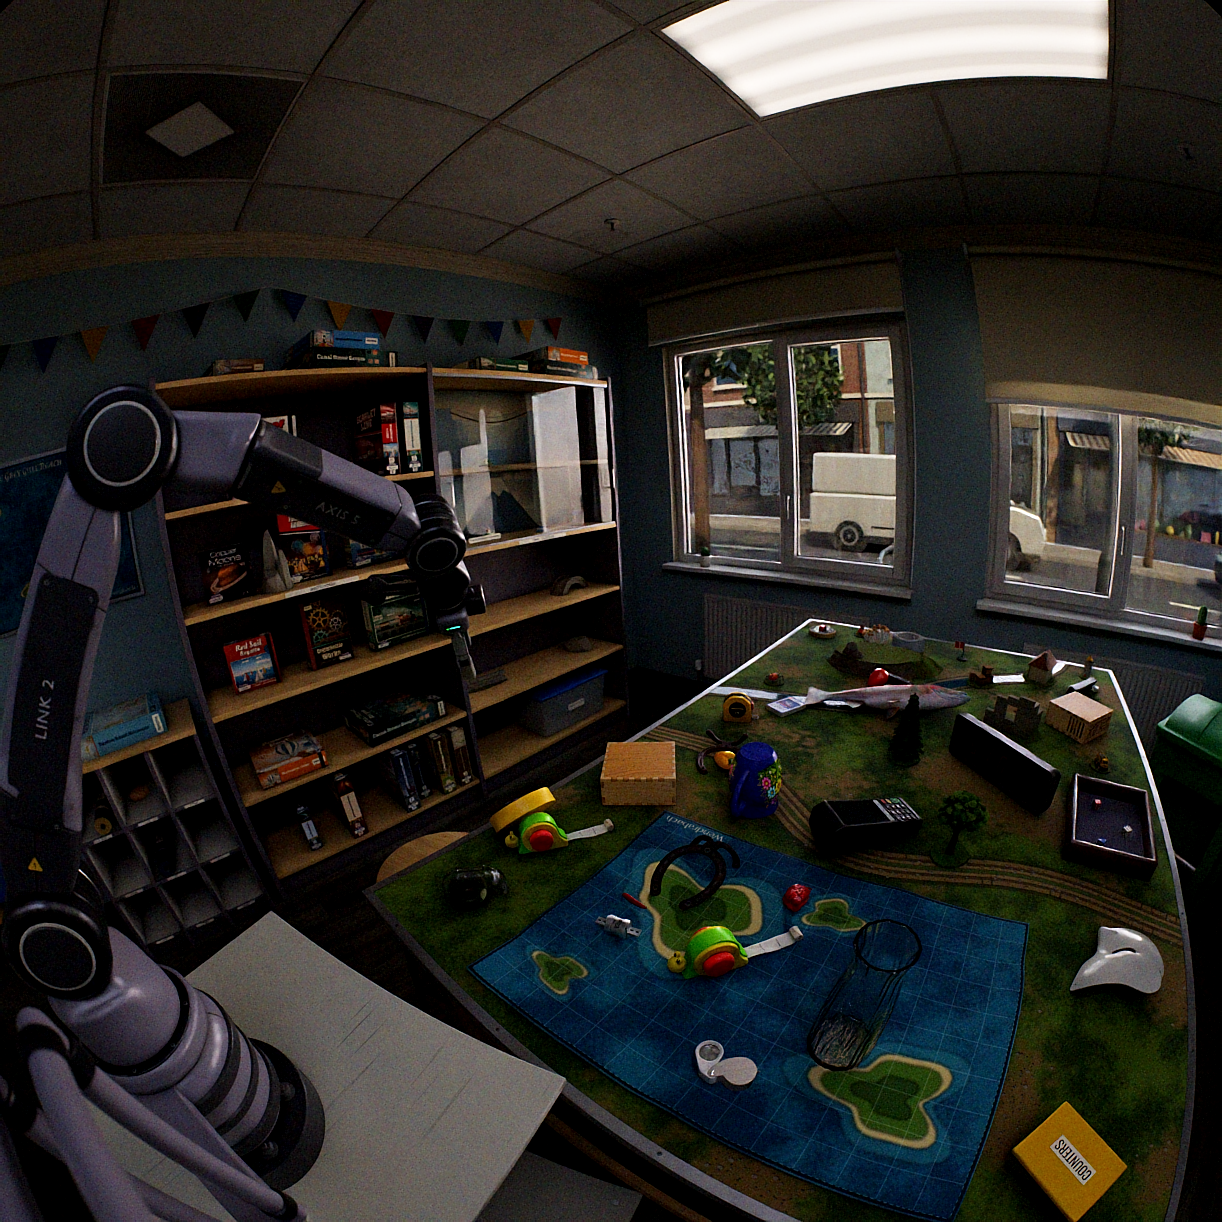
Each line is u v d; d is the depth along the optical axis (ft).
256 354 5.293
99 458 0.656
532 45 2.458
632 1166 2.578
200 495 5.141
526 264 7.840
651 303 9.094
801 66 2.613
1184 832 3.032
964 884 2.044
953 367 6.256
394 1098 1.208
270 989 1.585
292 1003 1.541
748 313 7.938
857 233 6.198
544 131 3.889
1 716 3.239
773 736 3.802
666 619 11.546
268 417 5.622
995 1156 0.719
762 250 7.377
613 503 9.336
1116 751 2.696
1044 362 5.014
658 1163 1.055
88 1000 0.569
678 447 10.358
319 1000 1.589
